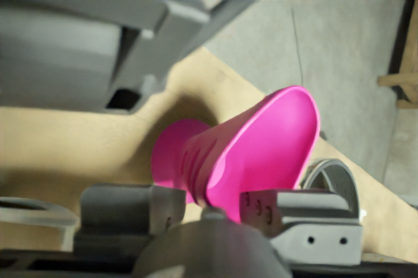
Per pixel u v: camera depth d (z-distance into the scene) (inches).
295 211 4.71
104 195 4.88
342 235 4.38
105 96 3.71
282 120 8.53
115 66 3.45
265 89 64.48
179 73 9.87
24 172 7.31
